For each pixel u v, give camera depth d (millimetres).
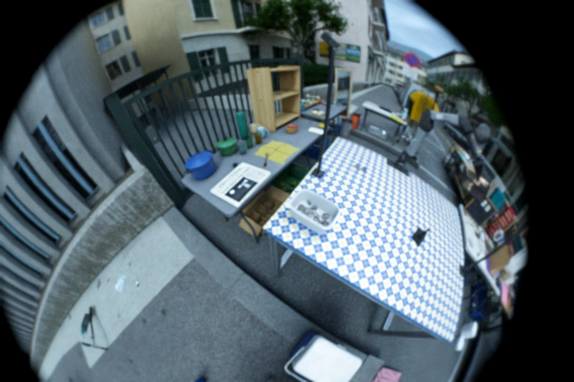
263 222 1624
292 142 1139
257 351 882
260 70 797
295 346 868
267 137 1227
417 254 414
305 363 570
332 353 575
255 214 1640
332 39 171
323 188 657
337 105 1733
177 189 1755
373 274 425
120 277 1277
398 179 642
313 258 496
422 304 305
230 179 951
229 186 916
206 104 1390
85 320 880
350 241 506
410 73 1345
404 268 404
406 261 415
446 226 428
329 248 506
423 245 424
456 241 364
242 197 853
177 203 1830
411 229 477
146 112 950
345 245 502
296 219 584
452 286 272
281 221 591
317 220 559
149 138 1130
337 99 2301
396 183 628
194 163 911
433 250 396
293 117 1338
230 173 986
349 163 739
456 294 240
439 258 367
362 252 476
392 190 605
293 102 1298
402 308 330
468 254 421
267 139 1206
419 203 538
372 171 691
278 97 1039
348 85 1974
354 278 434
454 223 417
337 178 683
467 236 444
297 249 524
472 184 190
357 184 649
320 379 494
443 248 381
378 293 386
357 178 671
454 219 428
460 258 311
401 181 632
